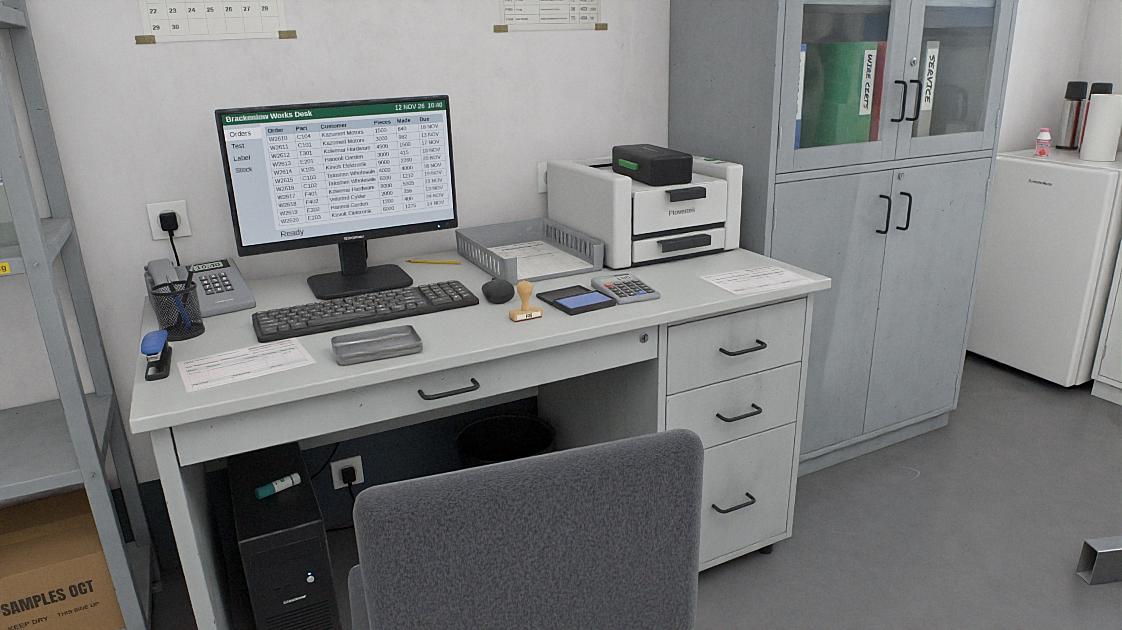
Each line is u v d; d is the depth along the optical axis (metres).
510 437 2.117
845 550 1.945
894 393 2.342
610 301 1.518
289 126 1.565
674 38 2.117
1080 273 2.588
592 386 1.860
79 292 1.632
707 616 1.737
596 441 1.894
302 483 1.669
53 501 1.690
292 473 1.710
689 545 0.845
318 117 1.585
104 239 1.665
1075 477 2.219
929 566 1.870
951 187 2.184
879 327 2.218
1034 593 1.758
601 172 1.771
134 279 1.716
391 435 2.121
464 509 0.739
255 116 1.530
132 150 1.639
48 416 1.617
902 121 2.018
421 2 1.819
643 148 1.885
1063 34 2.910
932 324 2.328
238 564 1.964
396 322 1.476
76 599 1.513
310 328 1.420
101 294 1.694
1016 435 2.471
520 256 1.887
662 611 0.864
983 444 2.425
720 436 1.695
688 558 0.850
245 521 1.535
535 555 0.783
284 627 1.567
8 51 1.487
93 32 1.543
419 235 1.989
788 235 1.953
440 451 2.206
